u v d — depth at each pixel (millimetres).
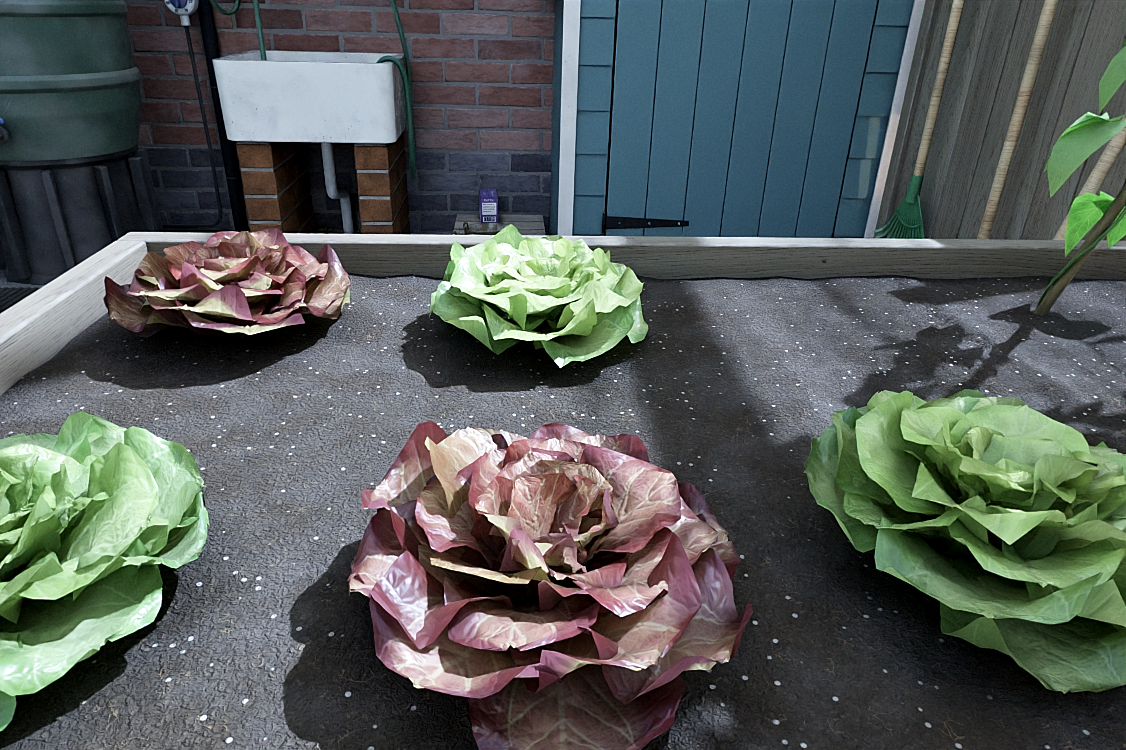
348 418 609
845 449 473
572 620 337
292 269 706
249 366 685
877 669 392
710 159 2176
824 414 634
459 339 747
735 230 2276
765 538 487
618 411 636
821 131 2160
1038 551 413
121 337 736
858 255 945
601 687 363
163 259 718
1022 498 418
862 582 453
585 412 632
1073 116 1481
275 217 2314
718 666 393
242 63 2096
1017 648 389
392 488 442
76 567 369
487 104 2621
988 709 376
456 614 350
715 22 2013
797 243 939
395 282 895
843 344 770
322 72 2119
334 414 612
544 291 699
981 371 721
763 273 948
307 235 913
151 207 2350
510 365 706
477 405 627
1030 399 676
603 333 697
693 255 931
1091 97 1435
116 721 355
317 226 2775
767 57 2061
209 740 346
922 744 354
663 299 873
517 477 416
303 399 637
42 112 2005
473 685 317
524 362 707
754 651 404
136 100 2232
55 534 389
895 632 415
